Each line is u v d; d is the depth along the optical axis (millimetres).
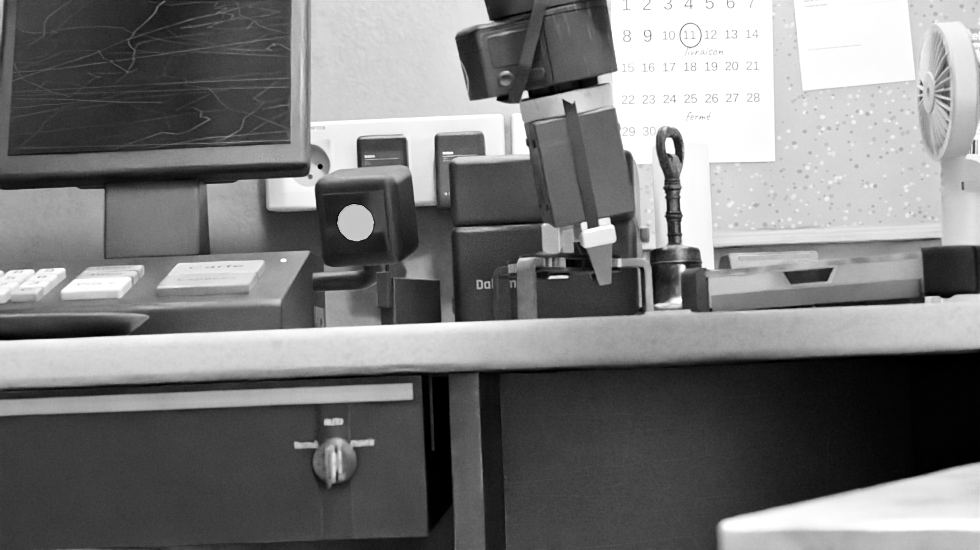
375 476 1207
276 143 1630
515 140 1820
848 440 1742
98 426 1213
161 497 1210
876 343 1195
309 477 1208
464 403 1224
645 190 1841
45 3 1684
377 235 1527
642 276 1398
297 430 1210
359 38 1868
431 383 1281
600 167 1354
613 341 1200
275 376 1207
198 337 1208
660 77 1844
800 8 1844
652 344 1199
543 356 1200
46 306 1419
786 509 674
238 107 1643
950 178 1489
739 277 1348
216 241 1863
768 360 1351
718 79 1843
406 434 1208
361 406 1209
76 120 1644
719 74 1843
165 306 1410
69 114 1646
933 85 1487
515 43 1341
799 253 1676
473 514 1221
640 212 1703
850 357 1387
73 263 1585
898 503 681
